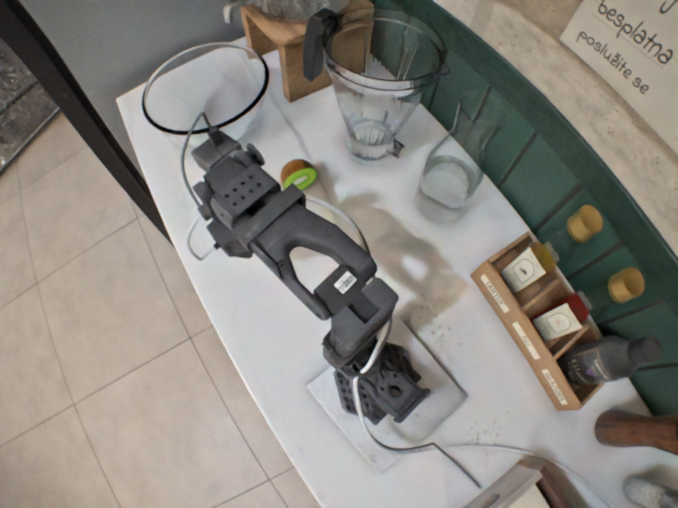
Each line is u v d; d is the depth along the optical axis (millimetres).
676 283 357
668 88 280
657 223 360
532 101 447
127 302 1456
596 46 320
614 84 326
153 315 1438
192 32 705
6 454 1200
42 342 1380
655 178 338
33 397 1290
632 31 282
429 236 579
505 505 375
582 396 443
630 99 318
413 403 409
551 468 448
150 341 1400
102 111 733
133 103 684
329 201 600
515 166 559
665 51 268
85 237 1560
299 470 458
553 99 422
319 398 481
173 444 1260
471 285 551
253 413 1312
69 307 1441
